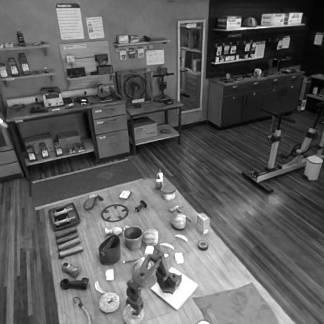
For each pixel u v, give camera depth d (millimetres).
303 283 2246
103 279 1344
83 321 1167
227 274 1349
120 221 1705
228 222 2898
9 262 2521
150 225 1666
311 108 5696
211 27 4437
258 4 4613
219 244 1518
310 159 3451
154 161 4081
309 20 5228
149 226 1659
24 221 3005
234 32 4658
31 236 2803
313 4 5116
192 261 1423
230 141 4598
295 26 4915
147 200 1881
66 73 3807
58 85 3866
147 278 1090
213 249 1489
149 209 1797
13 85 3630
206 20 4371
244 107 4947
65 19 3546
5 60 3469
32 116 3360
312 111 5691
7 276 2389
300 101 5671
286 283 2251
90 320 1170
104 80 4087
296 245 2598
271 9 4764
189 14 4211
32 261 2524
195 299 1238
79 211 1800
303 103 5650
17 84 3645
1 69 3359
